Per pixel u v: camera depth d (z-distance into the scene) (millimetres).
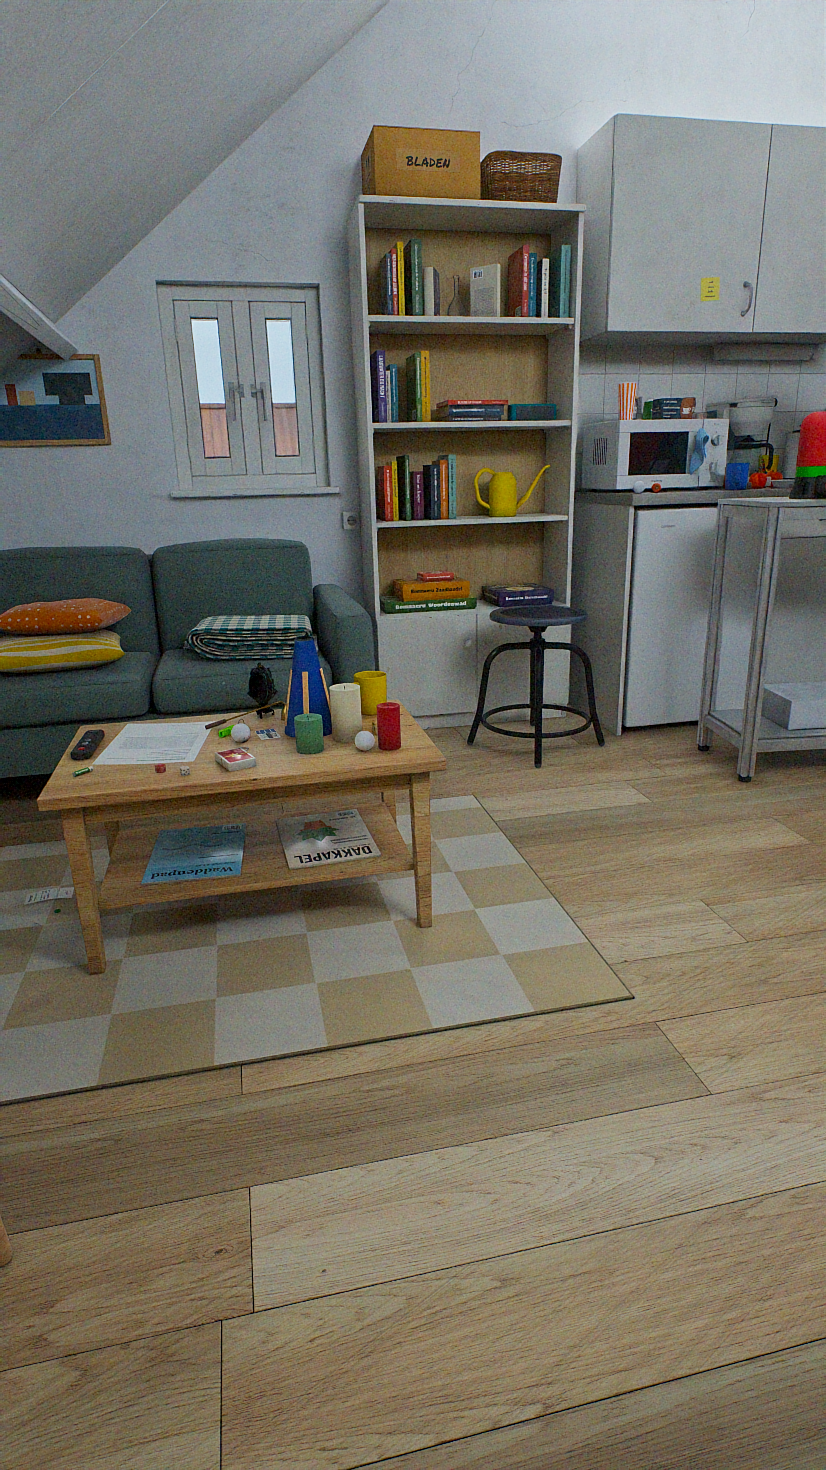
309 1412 892
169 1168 1215
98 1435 876
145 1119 1310
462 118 2895
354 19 2621
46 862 2202
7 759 2453
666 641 3045
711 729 2846
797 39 3058
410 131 2631
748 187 2868
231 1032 1502
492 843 2242
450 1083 1369
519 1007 1550
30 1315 1005
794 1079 1357
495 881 2033
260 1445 863
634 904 1919
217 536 3145
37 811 2566
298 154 2819
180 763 1694
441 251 3001
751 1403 889
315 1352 953
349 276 2957
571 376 3008
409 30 2779
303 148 2816
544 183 2791
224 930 1844
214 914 1913
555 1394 903
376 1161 1219
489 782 2704
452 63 2837
